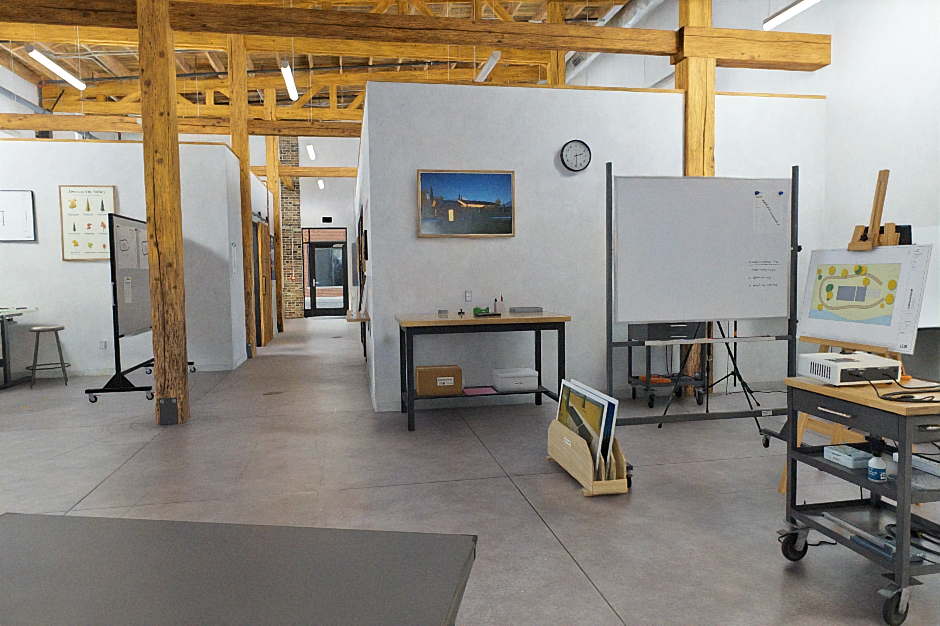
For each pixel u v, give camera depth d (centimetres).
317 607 111.9
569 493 364.7
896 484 238.2
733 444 459.5
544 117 600.9
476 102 588.0
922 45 544.7
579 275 615.9
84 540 141.8
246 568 127.1
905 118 563.1
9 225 795.1
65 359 817.5
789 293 415.6
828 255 347.9
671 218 397.4
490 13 1192.1
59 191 802.9
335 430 518.8
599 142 612.4
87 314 819.5
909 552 221.4
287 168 1380.2
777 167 649.6
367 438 492.3
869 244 317.0
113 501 363.6
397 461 431.4
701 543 296.0
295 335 1315.4
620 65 1137.2
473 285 596.8
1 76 1147.0
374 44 982.9
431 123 581.2
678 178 396.6
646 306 397.4
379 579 121.7
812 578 261.3
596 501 351.5
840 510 281.5
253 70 1251.5
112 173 816.0
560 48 610.8
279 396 666.0
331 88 1390.3
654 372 636.3
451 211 586.8
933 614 233.1
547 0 1046.0
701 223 401.4
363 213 762.7
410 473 405.4
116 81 1311.8
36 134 1267.4
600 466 358.8
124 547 137.8
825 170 658.6
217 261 845.7
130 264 693.2
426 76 1422.9
